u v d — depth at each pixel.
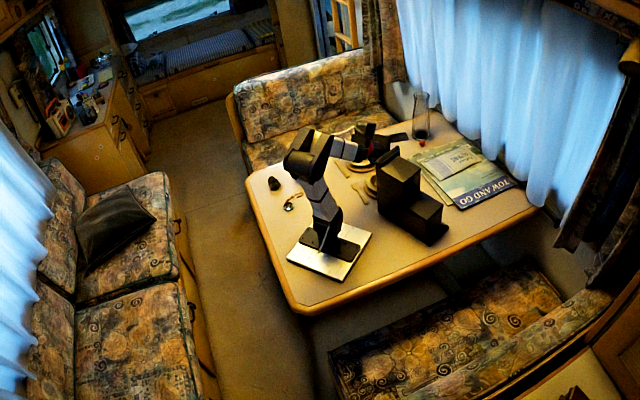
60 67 2.440
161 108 3.459
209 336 1.836
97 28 2.711
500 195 1.312
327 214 1.113
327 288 1.153
